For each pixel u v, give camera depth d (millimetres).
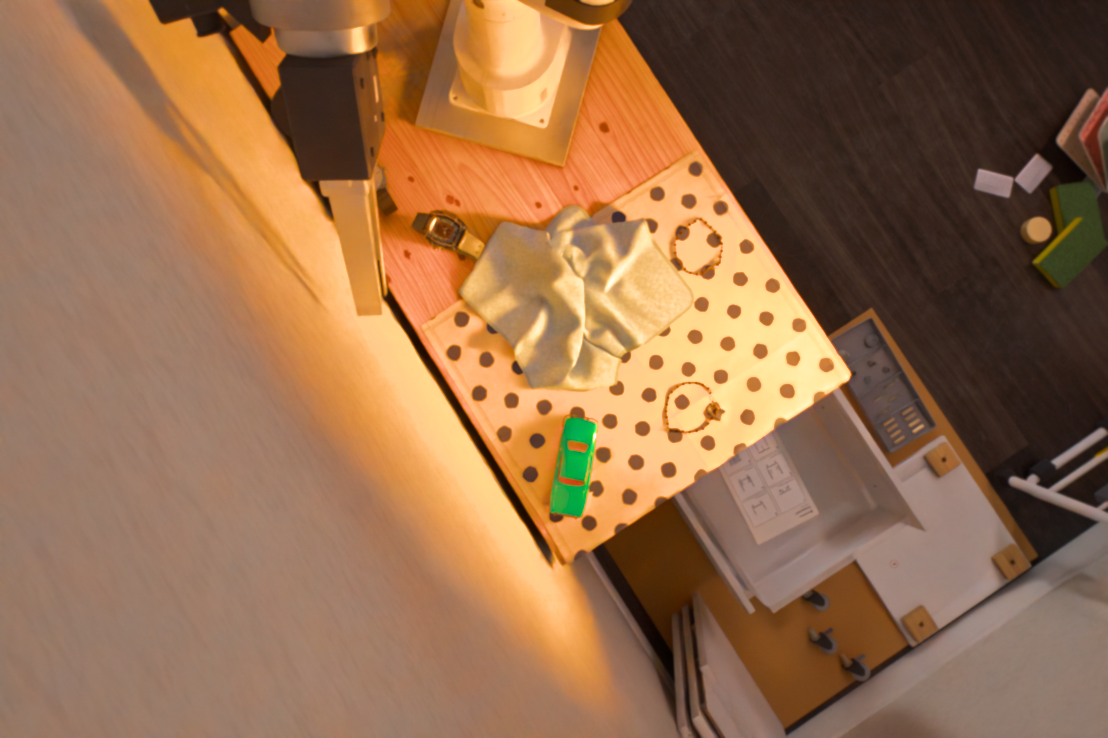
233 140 562
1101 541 1559
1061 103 1689
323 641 218
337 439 352
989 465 1636
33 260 192
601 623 1004
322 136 396
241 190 483
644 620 1613
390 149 863
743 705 1332
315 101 383
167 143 382
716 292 852
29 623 123
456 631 350
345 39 379
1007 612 1536
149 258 267
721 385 844
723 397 843
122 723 129
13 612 122
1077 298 1660
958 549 1602
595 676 673
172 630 157
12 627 120
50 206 219
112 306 218
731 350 847
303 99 382
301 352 384
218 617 175
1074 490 1632
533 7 622
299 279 487
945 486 1610
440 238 804
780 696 1597
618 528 833
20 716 111
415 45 871
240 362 291
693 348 847
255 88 911
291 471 273
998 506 1624
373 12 374
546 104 853
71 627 131
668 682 1514
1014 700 1306
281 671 187
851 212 1672
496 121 856
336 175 411
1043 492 1489
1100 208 1673
